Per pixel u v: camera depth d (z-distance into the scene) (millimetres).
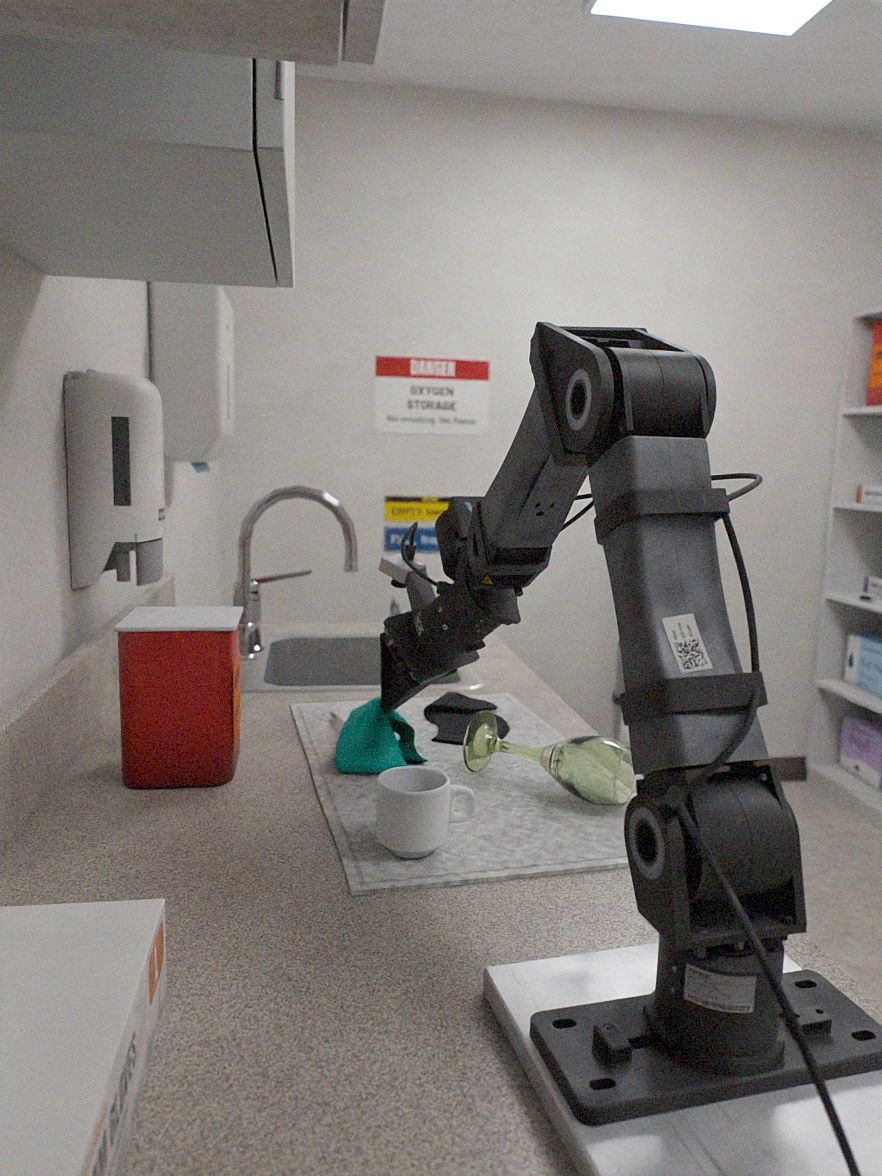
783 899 457
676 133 2961
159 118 524
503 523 699
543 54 2551
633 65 2605
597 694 3231
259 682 1240
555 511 693
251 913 623
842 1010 487
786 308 3117
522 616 3139
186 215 688
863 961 2177
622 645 503
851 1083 443
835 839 2887
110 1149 372
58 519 1000
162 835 745
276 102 533
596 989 516
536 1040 463
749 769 474
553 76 2695
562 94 2826
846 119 2966
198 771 847
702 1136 405
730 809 442
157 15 412
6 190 634
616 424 511
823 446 3220
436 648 848
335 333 2887
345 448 2950
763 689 470
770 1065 437
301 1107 440
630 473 497
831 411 3204
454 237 2899
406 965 565
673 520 499
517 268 2947
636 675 486
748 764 475
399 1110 440
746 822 439
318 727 1037
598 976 529
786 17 2230
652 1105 417
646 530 494
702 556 501
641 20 2339
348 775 885
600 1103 411
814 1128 412
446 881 669
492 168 2884
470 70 2669
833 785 3208
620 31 2402
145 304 1537
